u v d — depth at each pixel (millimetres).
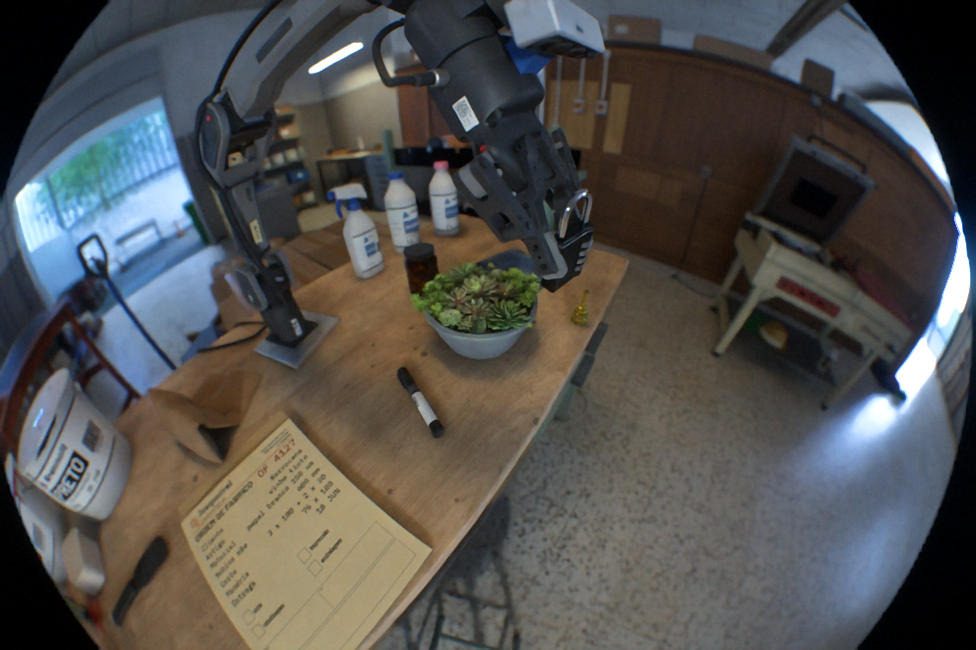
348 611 190
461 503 292
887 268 928
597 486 1068
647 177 2253
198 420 272
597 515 974
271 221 2244
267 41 136
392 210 691
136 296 2616
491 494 308
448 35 121
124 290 2861
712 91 1442
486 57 124
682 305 2061
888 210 730
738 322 1393
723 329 1586
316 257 1435
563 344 488
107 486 185
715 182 1869
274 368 449
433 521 276
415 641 636
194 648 100
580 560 846
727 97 1391
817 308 962
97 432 199
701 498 953
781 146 1302
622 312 1991
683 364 1573
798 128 1113
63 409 133
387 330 525
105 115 1122
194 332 1808
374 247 657
